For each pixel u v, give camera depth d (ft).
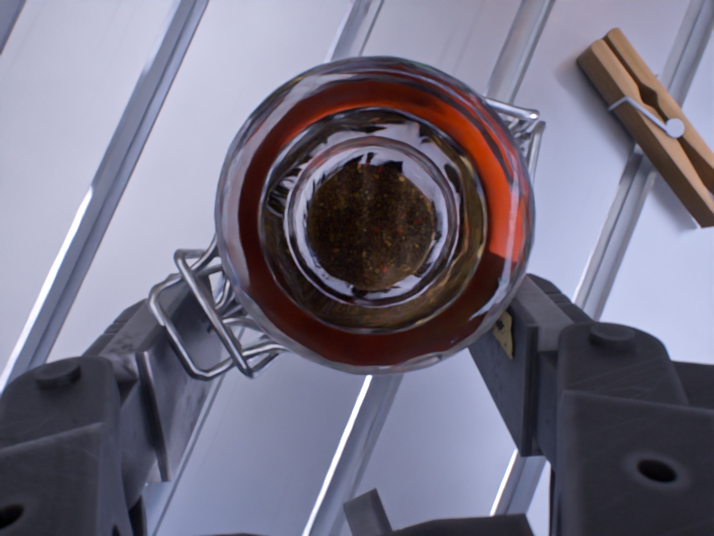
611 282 0.590
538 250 0.587
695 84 0.604
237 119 0.582
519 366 0.257
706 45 0.608
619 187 0.635
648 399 0.179
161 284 0.273
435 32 0.596
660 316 0.588
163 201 0.574
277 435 0.565
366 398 0.610
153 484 0.595
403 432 0.570
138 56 0.582
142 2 0.585
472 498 0.569
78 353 0.562
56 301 0.594
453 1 0.599
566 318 0.247
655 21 0.606
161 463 0.260
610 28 0.604
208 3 0.588
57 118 0.574
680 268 0.592
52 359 0.560
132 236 0.571
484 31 0.598
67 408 0.195
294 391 0.568
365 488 0.565
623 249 0.593
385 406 0.576
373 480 0.566
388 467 0.567
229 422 0.564
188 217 0.574
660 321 0.588
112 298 0.566
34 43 0.578
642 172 0.619
